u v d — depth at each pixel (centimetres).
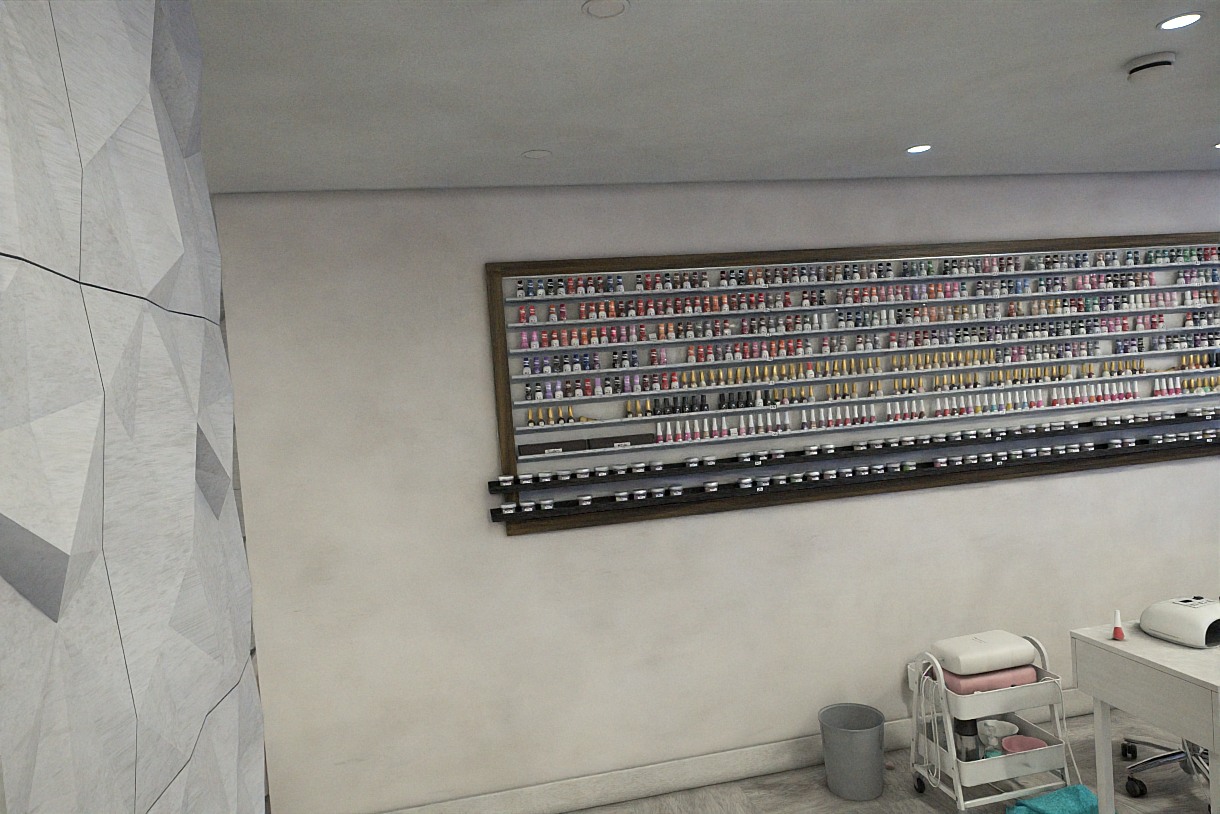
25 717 60.5
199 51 126.1
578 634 297.5
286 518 274.9
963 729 271.0
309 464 276.1
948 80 209.2
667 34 167.6
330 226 275.6
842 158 282.6
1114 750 312.3
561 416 290.2
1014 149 288.0
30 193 67.2
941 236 325.1
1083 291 333.2
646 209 298.9
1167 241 345.0
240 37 154.5
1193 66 212.5
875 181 318.3
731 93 206.8
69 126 75.3
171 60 106.7
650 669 303.7
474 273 286.2
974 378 326.6
